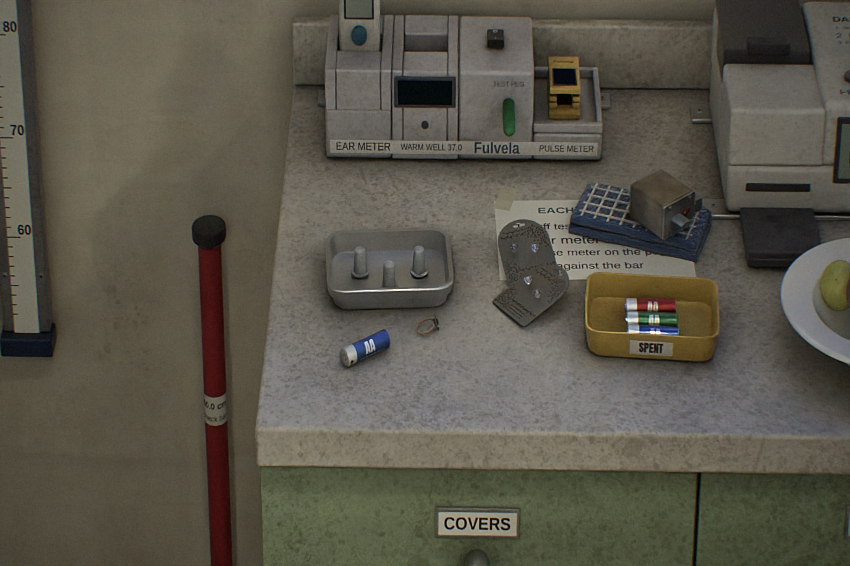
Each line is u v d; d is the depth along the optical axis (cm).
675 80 263.9
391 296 230.3
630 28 261.7
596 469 218.1
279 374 223.6
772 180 242.1
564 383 222.3
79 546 294.4
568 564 224.6
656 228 237.4
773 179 242.1
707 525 222.5
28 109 269.0
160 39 267.6
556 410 219.1
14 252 276.1
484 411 219.0
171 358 283.6
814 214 243.8
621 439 216.7
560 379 222.8
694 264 237.6
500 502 222.1
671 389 221.5
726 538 223.0
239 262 278.3
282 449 218.0
